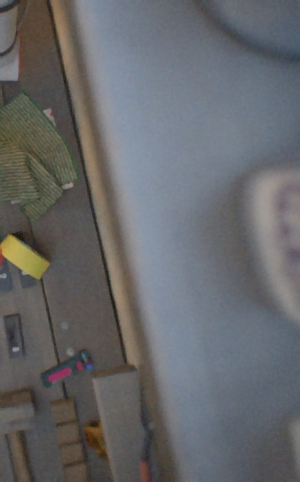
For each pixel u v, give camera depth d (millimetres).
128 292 152
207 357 135
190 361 135
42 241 1201
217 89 139
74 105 1214
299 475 134
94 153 160
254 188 125
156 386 141
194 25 141
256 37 131
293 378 135
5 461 1173
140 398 669
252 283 136
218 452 134
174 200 138
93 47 141
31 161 1173
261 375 135
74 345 1188
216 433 134
